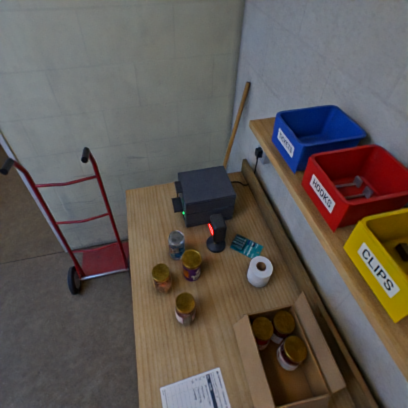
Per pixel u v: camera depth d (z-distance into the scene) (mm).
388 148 658
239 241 1205
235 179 1485
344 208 538
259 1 1173
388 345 455
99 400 1591
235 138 1743
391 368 754
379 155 646
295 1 929
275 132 778
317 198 627
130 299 1992
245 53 1393
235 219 1302
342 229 599
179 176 1255
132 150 1739
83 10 1190
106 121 1563
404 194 541
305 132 810
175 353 919
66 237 2149
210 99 1620
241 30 1394
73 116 1499
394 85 621
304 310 834
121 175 1855
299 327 868
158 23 1288
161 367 892
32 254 2240
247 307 1023
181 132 1731
